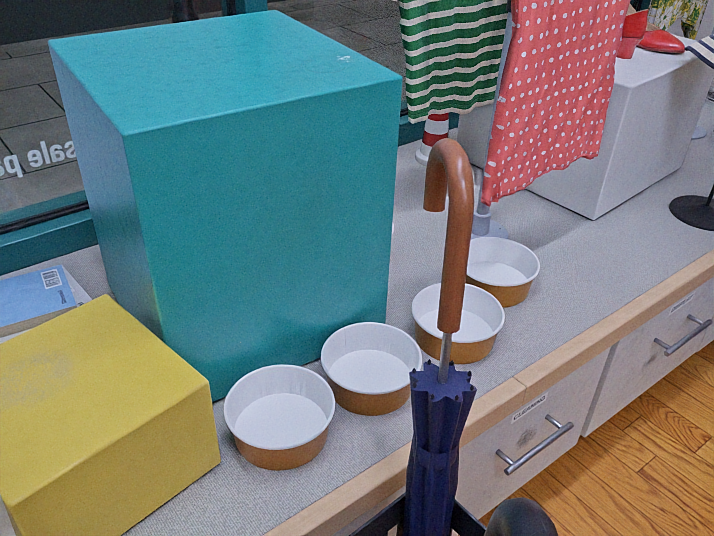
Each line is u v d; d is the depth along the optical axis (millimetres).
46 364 786
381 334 1022
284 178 807
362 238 939
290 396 955
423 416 661
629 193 1454
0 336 1014
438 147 595
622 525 1276
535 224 1379
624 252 1301
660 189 1519
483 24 1210
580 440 1443
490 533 323
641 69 1295
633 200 1474
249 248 835
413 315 1035
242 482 844
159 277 782
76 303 1088
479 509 1168
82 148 930
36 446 688
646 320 1188
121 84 776
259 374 930
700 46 1224
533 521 280
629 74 1269
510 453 1125
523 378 1007
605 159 1311
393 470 863
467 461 1023
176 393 753
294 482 846
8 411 725
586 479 1360
